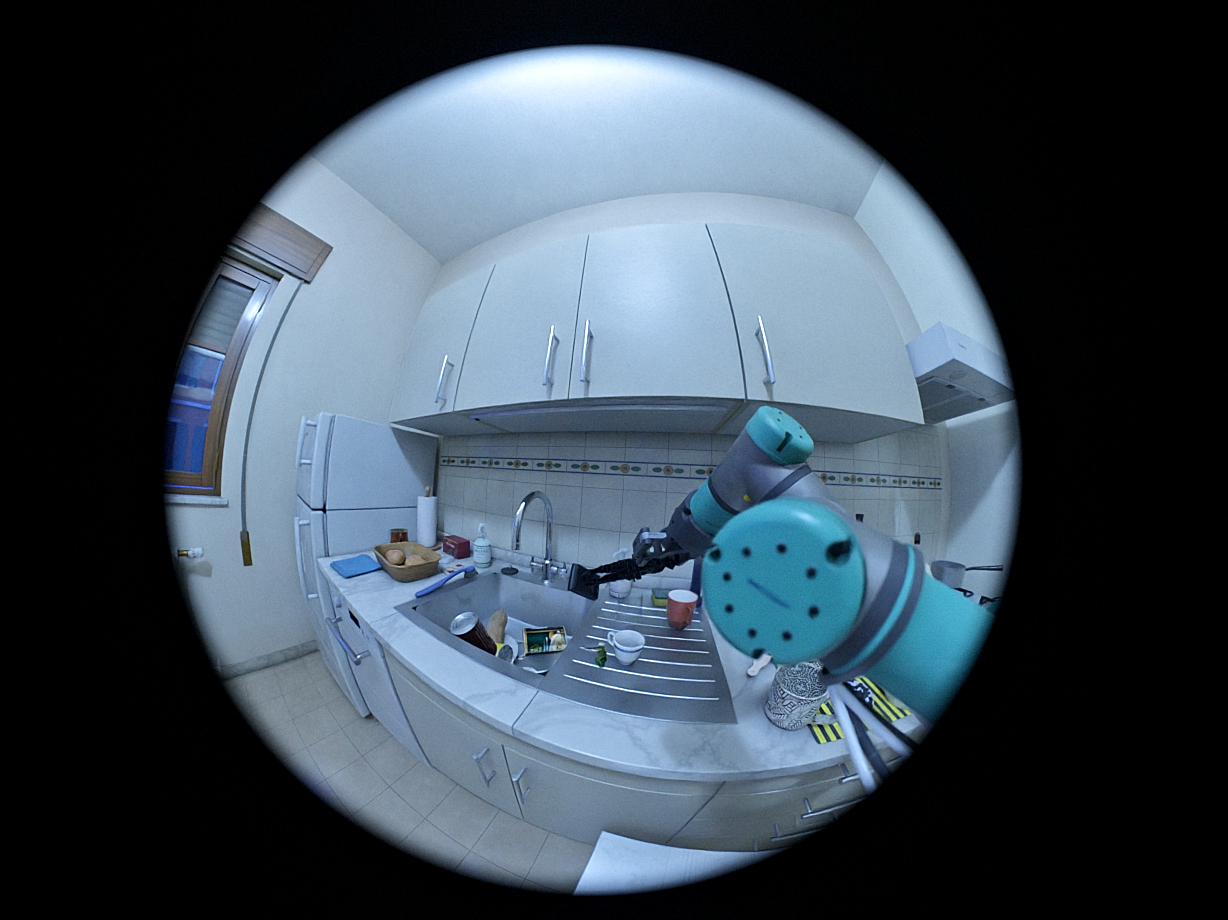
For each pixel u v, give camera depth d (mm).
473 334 658
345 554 588
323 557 498
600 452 834
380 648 360
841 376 343
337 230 508
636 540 319
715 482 213
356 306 880
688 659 364
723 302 437
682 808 137
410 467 914
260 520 489
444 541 881
